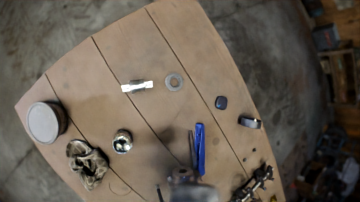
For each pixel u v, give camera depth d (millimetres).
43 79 234
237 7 1368
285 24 1704
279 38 1635
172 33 339
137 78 317
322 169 1918
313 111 2124
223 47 391
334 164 1848
